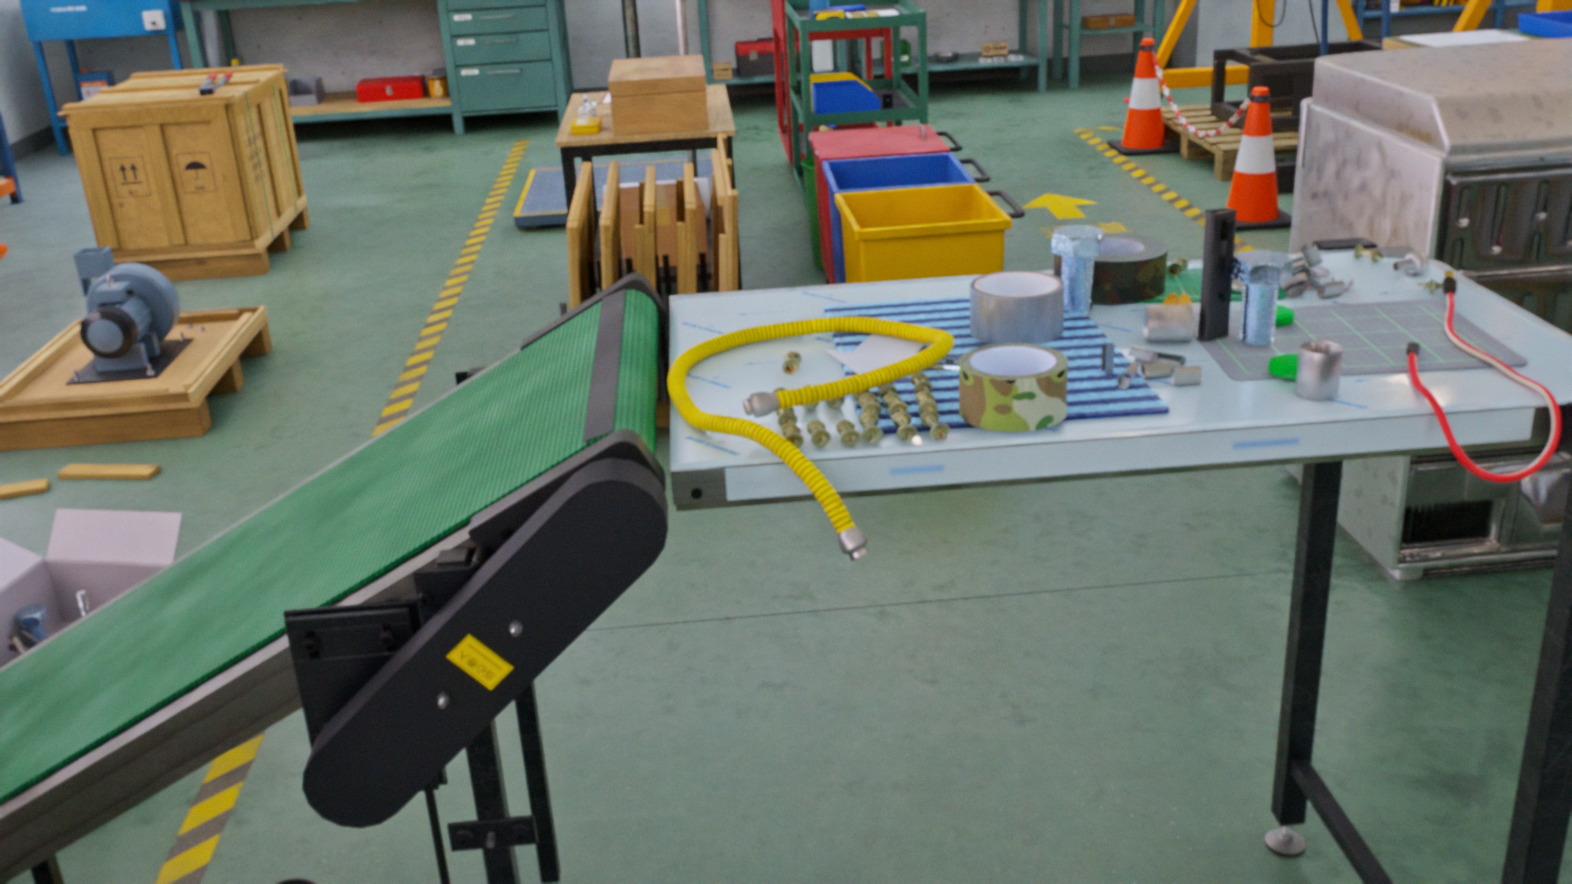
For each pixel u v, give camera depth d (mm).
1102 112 7842
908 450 1359
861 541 1307
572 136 4664
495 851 1450
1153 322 1578
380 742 1317
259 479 3825
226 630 1513
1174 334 1580
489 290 5328
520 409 1594
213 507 3676
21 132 8248
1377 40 6804
